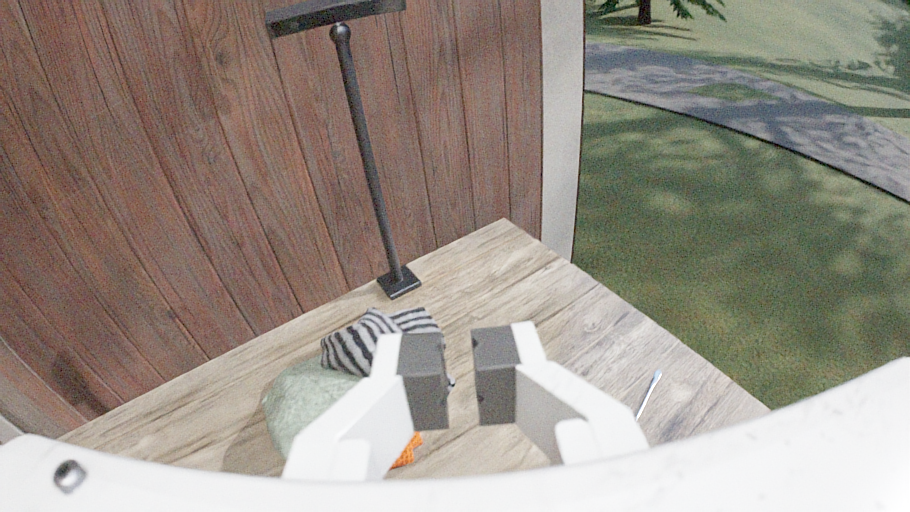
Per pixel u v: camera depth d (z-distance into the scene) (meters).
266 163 0.744
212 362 0.575
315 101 0.741
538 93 1.071
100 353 0.673
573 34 1.030
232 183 0.720
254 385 0.535
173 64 0.541
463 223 1.156
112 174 0.558
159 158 0.605
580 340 0.545
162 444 0.452
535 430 0.076
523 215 1.297
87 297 0.611
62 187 0.500
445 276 0.685
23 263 0.492
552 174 1.282
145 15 0.466
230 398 0.518
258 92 0.664
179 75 0.558
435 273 0.694
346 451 0.058
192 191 0.675
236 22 0.571
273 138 0.728
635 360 0.504
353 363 0.465
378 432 0.071
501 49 0.931
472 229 1.190
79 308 0.606
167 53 0.525
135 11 0.452
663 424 0.423
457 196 1.091
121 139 0.542
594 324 0.564
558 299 0.613
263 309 0.901
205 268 0.764
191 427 0.477
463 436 0.452
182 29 0.520
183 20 0.512
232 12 0.557
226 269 0.796
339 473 0.054
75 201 0.528
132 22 0.458
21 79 0.372
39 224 0.492
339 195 0.882
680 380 0.466
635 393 0.464
